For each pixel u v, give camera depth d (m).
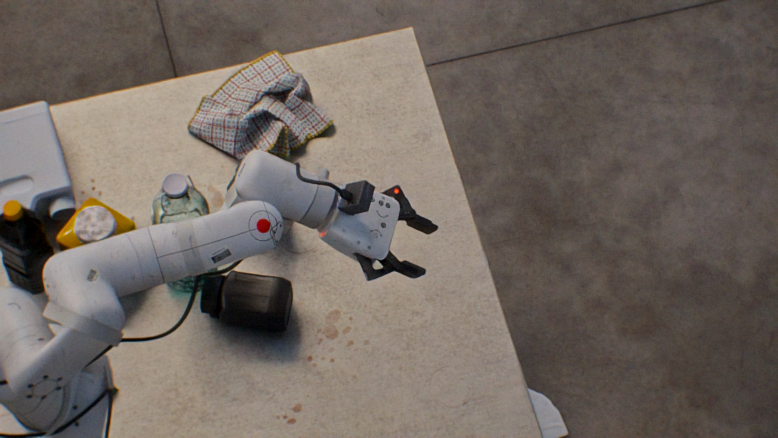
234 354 3.519
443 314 3.557
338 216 3.014
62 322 2.826
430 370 3.511
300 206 2.989
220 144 3.677
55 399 3.037
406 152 3.693
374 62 3.773
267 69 3.758
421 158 3.688
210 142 3.685
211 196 3.649
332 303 3.563
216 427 3.461
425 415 3.476
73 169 3.668
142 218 3.628
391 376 3.506
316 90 3.745
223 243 2.890
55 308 2.847
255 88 3.700
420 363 3.517
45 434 3.068
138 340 2.897
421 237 3.620
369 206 2.964
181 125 3.710
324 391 3.492
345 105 3.733
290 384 3.497
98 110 3.721
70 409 3.084
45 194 3.558
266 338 3.532
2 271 3.580
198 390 3.489
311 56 3.776
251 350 3.522
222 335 3.534
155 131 3.704
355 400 3.486
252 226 2.905
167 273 2.910
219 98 3.732
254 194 2.974
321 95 3.741
